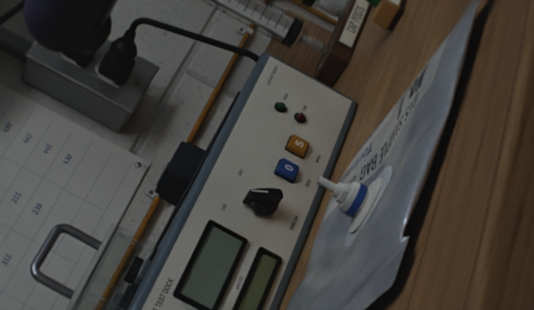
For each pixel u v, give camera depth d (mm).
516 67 381
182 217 640
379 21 785
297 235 664
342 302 427
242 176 677
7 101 979
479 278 305
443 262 346
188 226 638
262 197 656
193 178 706
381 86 697
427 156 415
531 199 333
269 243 652
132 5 1119
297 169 692
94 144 986
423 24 656
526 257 316
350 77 905
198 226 640
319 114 736
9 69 1006
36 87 999
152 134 1023
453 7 579
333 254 507
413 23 701
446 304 319
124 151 994
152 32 1106
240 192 668
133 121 1024
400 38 726
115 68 978
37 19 157
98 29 160
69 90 987
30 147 957
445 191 392
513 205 328
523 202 331
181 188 747
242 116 708
